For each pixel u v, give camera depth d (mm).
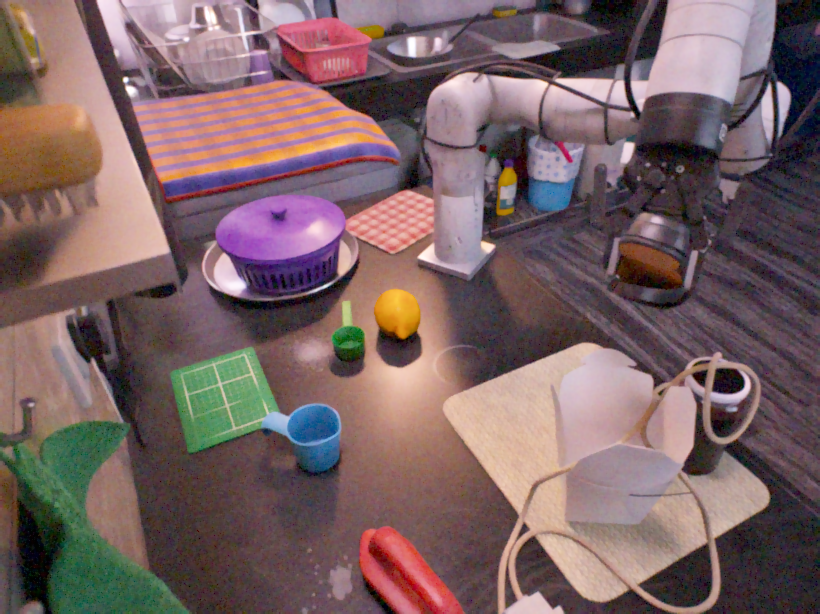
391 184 1504
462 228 1095
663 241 479
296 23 2249
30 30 347
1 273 196
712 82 519
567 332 1005
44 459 367
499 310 1056
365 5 2513
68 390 588
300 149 1368
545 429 838
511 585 669
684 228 483
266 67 1922
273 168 1334
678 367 2095
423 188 1434
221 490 777
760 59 652
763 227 2809
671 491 755
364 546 671
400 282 1131
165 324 1050
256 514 748
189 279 1157
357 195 1473
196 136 1440
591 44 2373
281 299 1061
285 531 729
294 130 1457
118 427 439
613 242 569
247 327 1038
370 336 1010
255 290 1107
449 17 2714
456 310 1060
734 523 719
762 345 2173
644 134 547
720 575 674
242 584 679
